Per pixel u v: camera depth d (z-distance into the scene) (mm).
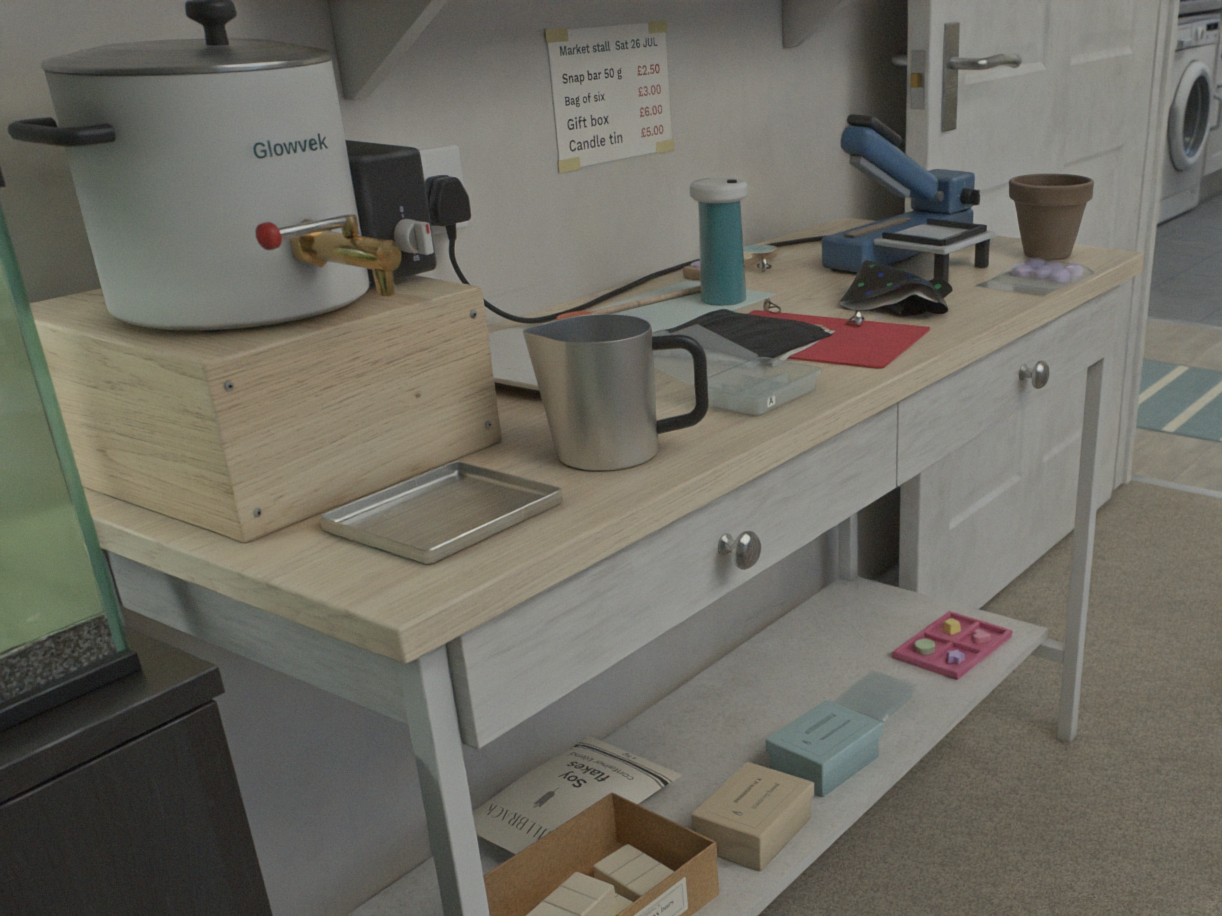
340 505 1031
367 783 1544
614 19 1580
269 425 958
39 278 1100
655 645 1958
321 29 1261
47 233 1096
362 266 938
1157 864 1885
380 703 999
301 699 1433
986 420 1555
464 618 895
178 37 1148
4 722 814
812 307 1570
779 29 1851
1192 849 1915
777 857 1605
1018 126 2217
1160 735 2187
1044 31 2222
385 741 1551
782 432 1178
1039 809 2004
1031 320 1565
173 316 951
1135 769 2099
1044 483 2707
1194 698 2292
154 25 1129
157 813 880
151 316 954
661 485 1066
